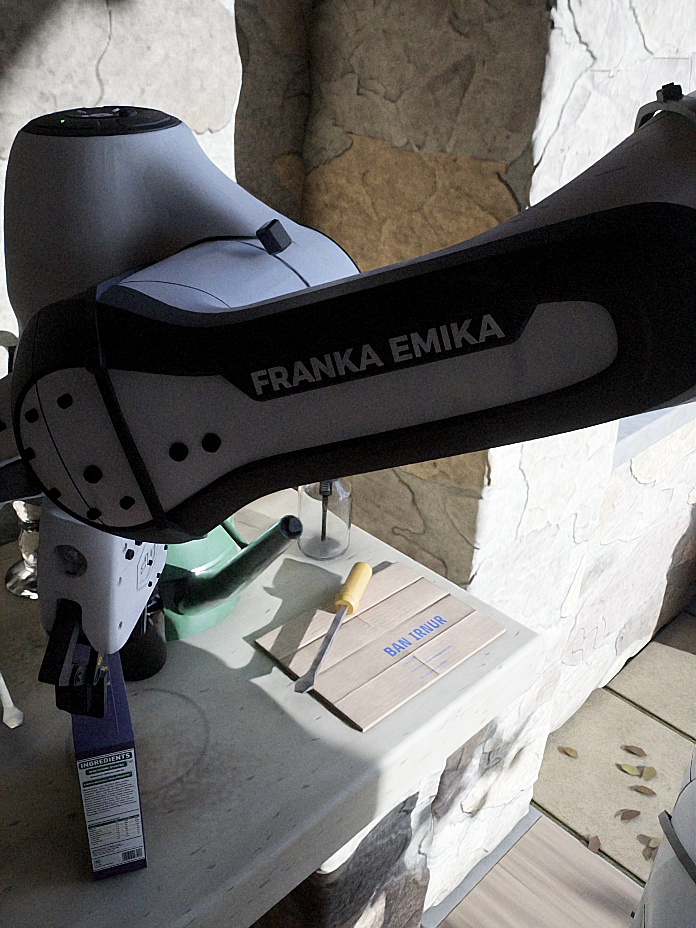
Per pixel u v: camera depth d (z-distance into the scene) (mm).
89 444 281
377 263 1029
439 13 860
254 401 266
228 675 774
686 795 449
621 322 227
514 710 1401
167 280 307
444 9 855
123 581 471
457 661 801
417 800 930
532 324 234
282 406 264
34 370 283
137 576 494
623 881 792
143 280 307
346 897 882
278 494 1062
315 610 856
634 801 1695
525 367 240
